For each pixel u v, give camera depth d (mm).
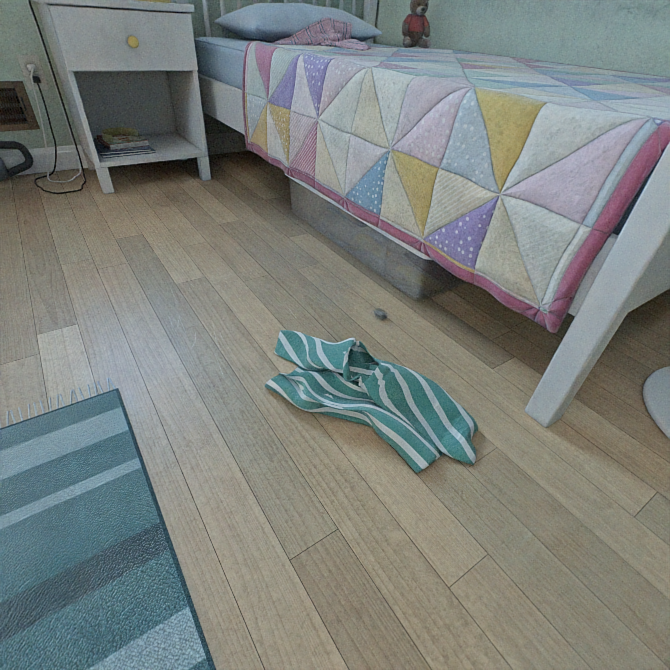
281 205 1586
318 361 778
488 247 754
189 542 575
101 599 510
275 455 695
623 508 654
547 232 651
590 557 590
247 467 674
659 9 1217
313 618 511
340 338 956
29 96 1581
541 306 701
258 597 526
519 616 525
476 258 783
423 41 1777
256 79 1296
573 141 598
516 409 810
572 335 669
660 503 664
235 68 1455
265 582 540
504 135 679
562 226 629
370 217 1012
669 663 495
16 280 1071
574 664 489
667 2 1198
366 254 1300
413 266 1255
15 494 610
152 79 1746
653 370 928
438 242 852
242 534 587
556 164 623
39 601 504
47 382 796
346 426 752
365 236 1374
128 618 496
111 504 606
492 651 494
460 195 771
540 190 648
